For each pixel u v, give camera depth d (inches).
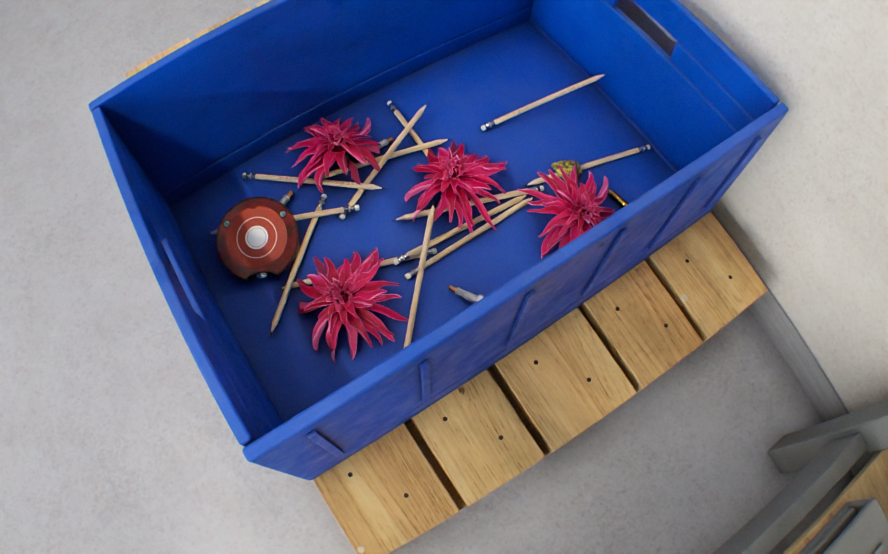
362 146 28.95
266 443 16.42
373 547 24.05
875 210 21.95
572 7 29.67
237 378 20.37
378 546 24.07
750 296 28.55
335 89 29.58
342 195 29.40
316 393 25.93
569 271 20.21
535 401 26.52
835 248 25.48
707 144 26.81
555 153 30.59
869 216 22.46
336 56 27.51
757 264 31.92
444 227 28.90
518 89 32.04
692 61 24.50
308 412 16.79
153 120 23.49
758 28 23.09
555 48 33.29
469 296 27.19
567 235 28.19
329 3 24.24
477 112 31.38
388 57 29.87
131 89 21.27
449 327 17.80
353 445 23.44
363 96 31.45
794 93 23.27
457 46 32.41
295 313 27.20
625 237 21.33
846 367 28.10
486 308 18.04
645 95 28.90
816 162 24.14
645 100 29.13
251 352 26.48
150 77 21.46
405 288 27.76
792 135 24.75
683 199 22.08
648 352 27.41
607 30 28.41
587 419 26.26
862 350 26.38
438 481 25.17
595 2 27.83
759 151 27.42
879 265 23.06
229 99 25.53
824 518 20.68
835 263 25.91
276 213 27.41
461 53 32.89
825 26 19.58
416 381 20.16
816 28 20.08
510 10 32.14
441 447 25.71
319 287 26.21
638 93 29.30
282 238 27.31
